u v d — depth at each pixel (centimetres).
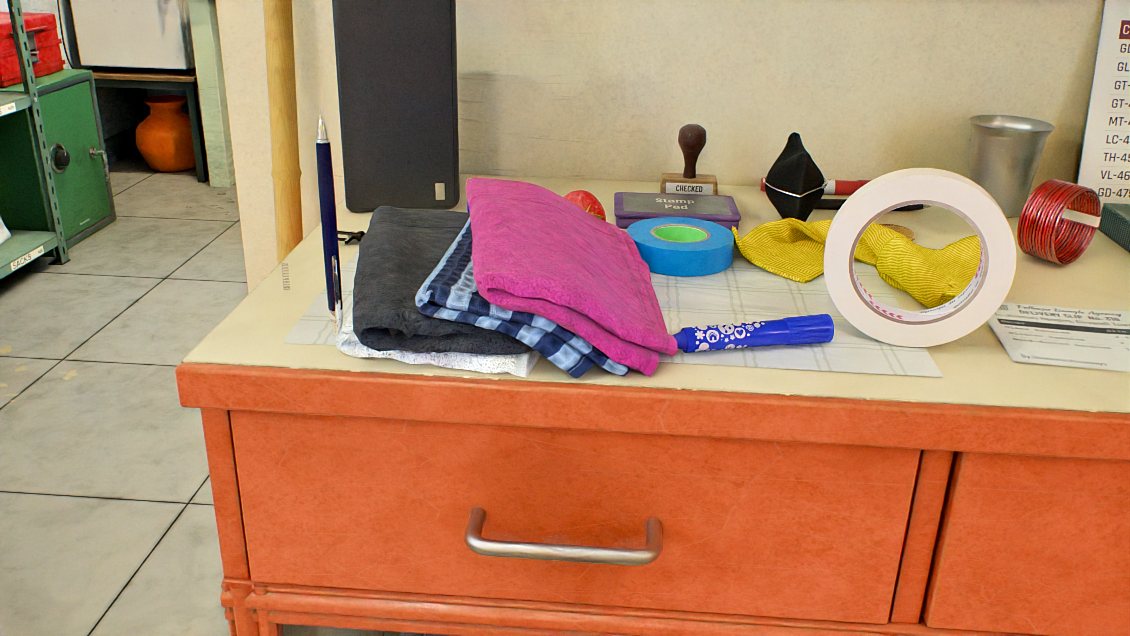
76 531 189.0
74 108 333.9
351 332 59.2
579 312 57.3
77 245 338.5
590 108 96.4
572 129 97.4
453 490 61.1
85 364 254.8
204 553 183.7
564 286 56.8
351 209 85.9
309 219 103.2
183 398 58.5
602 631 64.2
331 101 98.0
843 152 96.3
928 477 59.0
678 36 93.1
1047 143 94.6
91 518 192.9
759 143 96.6
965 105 93.7
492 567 63.2
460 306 56.7
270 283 70.5
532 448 59.5
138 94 447.3
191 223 363.6
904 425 55.7
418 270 63.3
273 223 103.6
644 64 94.4
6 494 199.8
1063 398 56.9
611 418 56.9
